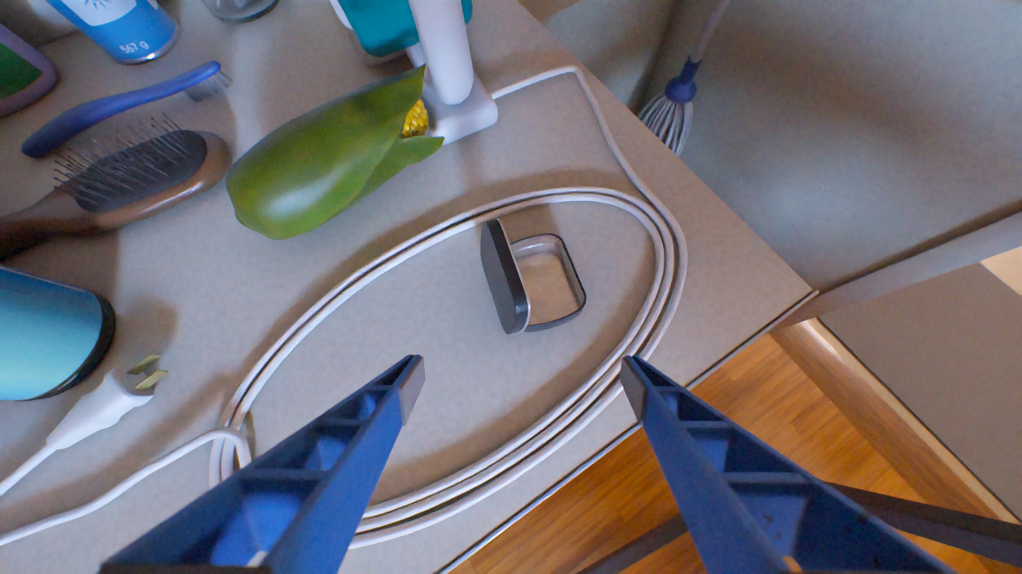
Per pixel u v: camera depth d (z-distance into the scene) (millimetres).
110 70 322
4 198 276
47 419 217
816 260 844
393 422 88
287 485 61
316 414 213
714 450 76
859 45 577
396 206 262
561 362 219
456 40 208
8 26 317
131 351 230
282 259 250
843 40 590
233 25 338
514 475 193
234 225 261
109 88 314
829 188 733
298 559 51
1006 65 465
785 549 64
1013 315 1102
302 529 52
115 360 229
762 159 824
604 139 277
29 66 297
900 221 658
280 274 246
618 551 828
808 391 1050
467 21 278
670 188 259
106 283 248
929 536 494
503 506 193
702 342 220
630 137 277
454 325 229
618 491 978
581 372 216
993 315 1104
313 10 342
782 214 856
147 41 314
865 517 52
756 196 891
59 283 219
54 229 247
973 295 1128
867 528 52
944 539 476
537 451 199
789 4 626
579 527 952
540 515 964
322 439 77
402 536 190
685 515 70
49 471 207
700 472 64
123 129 297
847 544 55
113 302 243
